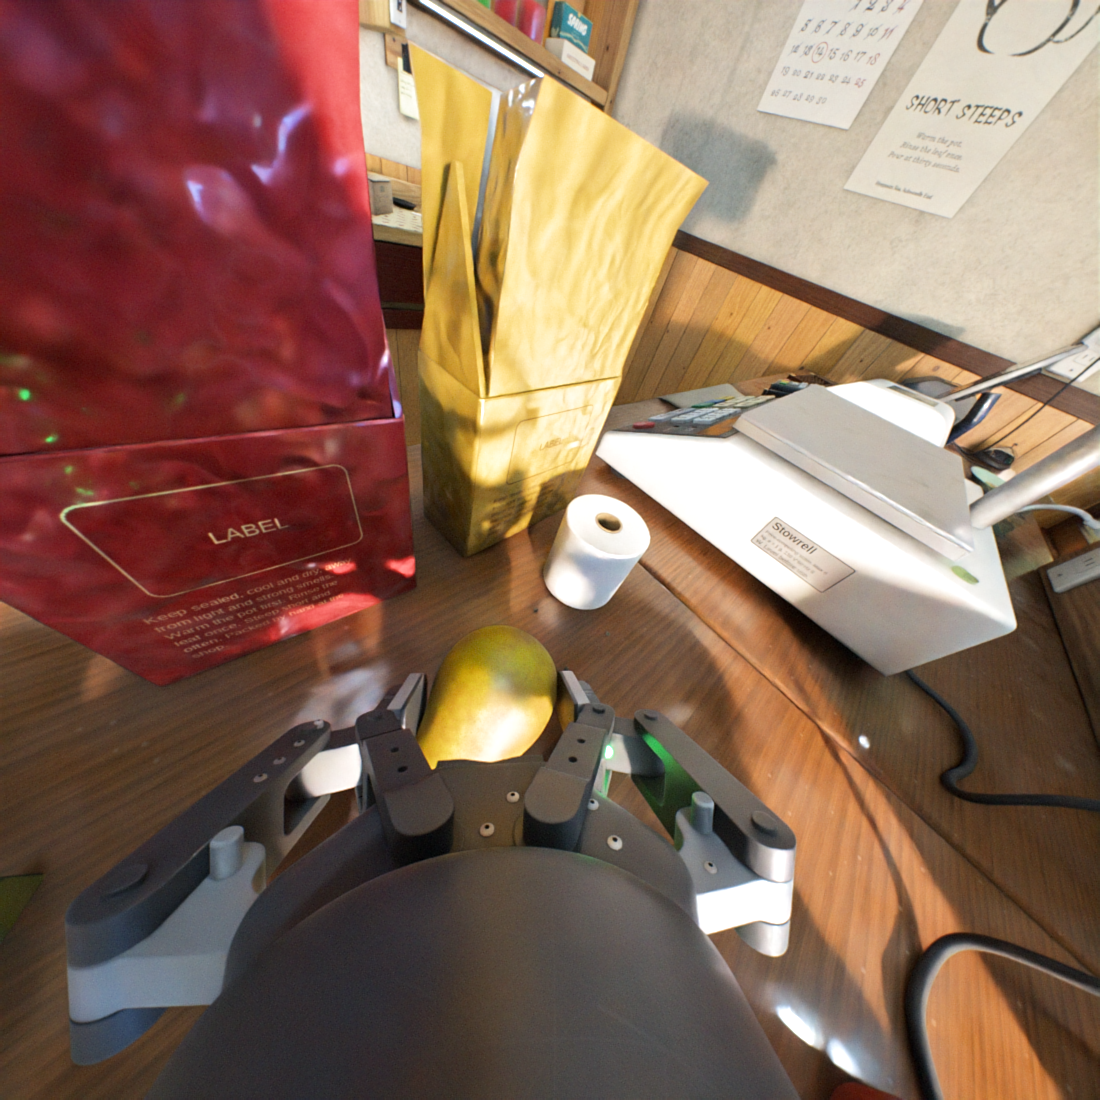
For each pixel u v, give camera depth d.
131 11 0.055
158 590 0.123
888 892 0.181
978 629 0.219
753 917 0.070
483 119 0.118
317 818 0.144
